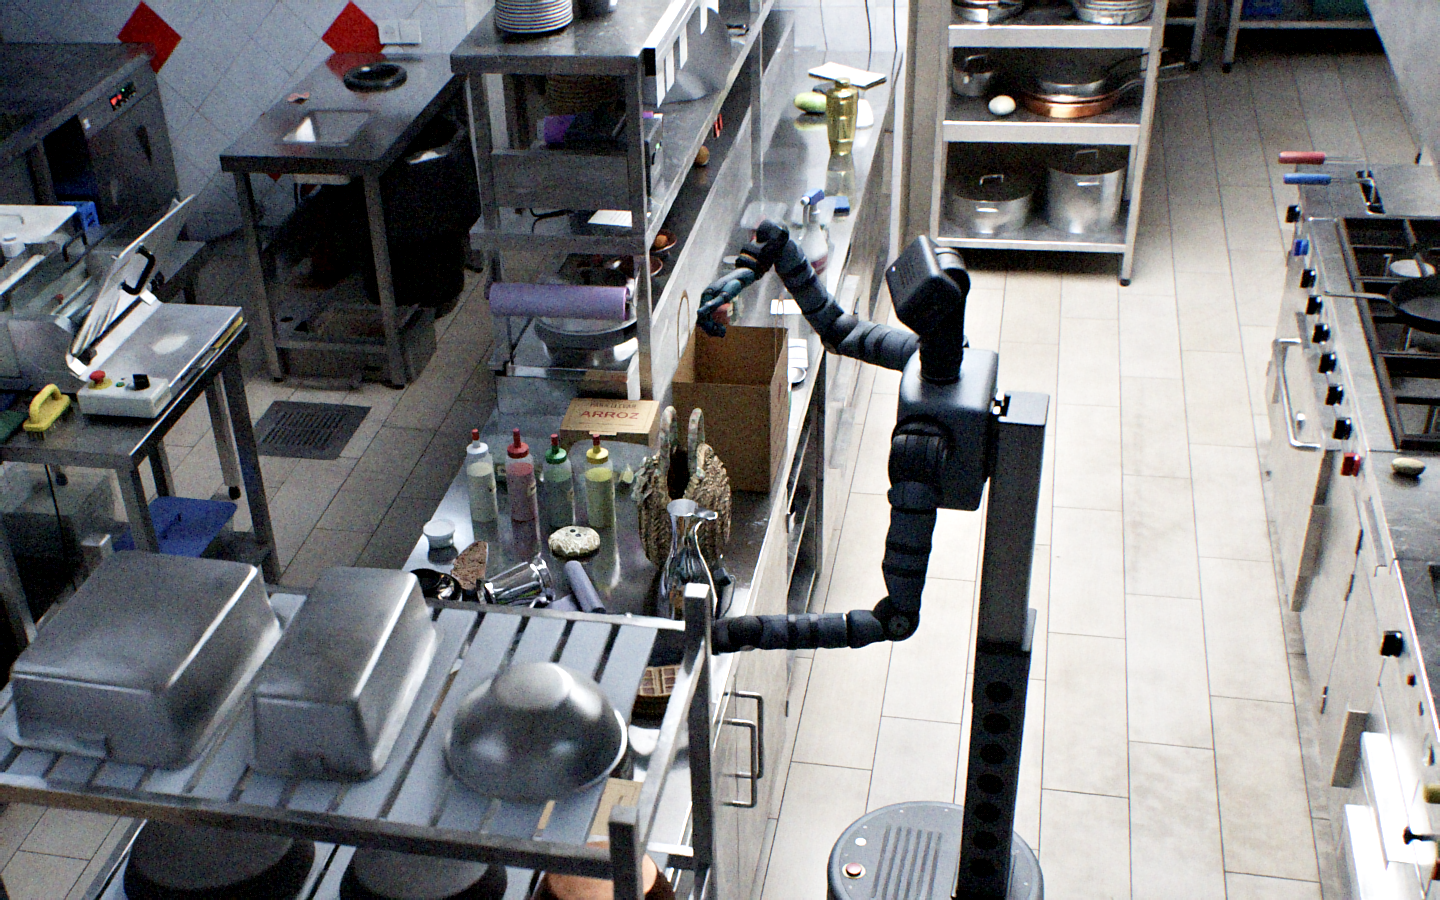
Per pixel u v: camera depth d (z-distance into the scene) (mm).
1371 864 3243
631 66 3407
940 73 5958
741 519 3500
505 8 3525
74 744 2105
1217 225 6599
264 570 4911
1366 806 3348
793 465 4163
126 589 2213
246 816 1986
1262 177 6948
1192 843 3877
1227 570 4732
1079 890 3783
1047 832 3940
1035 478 2920
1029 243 6224
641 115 3495
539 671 2028
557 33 3549
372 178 5533
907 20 5856
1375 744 3245
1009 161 6544
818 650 4570
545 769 1957
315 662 2051
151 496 5497
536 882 2679
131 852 2450
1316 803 3953
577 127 3789
